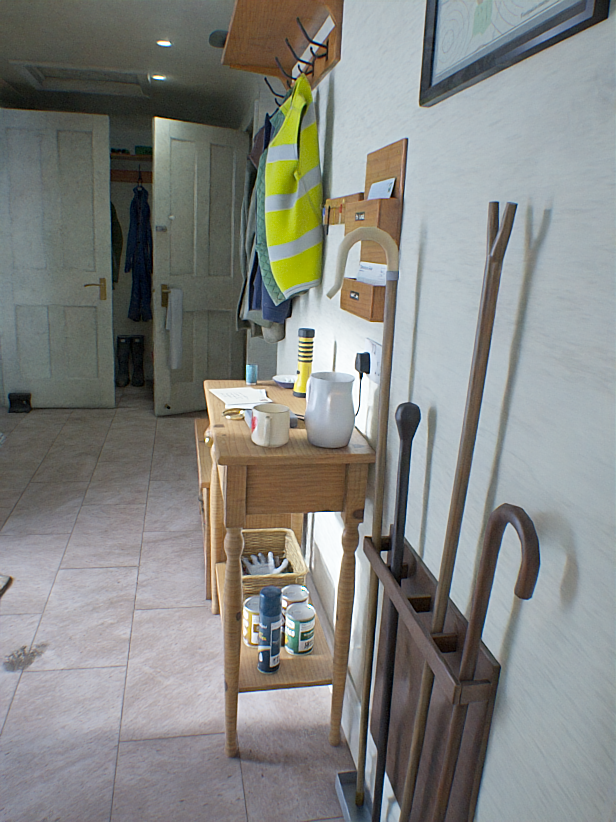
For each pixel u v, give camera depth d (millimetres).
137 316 5260
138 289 5134
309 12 1815
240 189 4314
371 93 1431
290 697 1739
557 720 721
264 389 1857
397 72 1256
